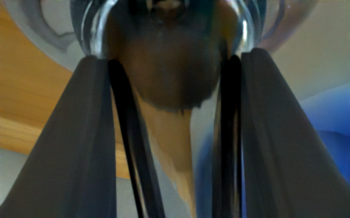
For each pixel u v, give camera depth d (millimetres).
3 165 239
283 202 74
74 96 90
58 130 85
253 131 86
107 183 93
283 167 78
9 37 231
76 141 83
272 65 94
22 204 75
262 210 84
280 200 74
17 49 231
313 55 162
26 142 233
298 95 163
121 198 263
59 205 75
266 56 95
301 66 163
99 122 88
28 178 78
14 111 223
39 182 78
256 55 96
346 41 158
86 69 95
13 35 232
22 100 226
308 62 162
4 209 74
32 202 75
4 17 232
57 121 86
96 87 92
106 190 92
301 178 76
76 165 80
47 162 80
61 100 90
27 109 226
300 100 163
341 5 161
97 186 86
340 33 159
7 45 229
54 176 78
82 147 83
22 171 79
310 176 76
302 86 162
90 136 84
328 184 75
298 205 73
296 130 83
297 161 78
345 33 159
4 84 224
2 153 240
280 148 80
